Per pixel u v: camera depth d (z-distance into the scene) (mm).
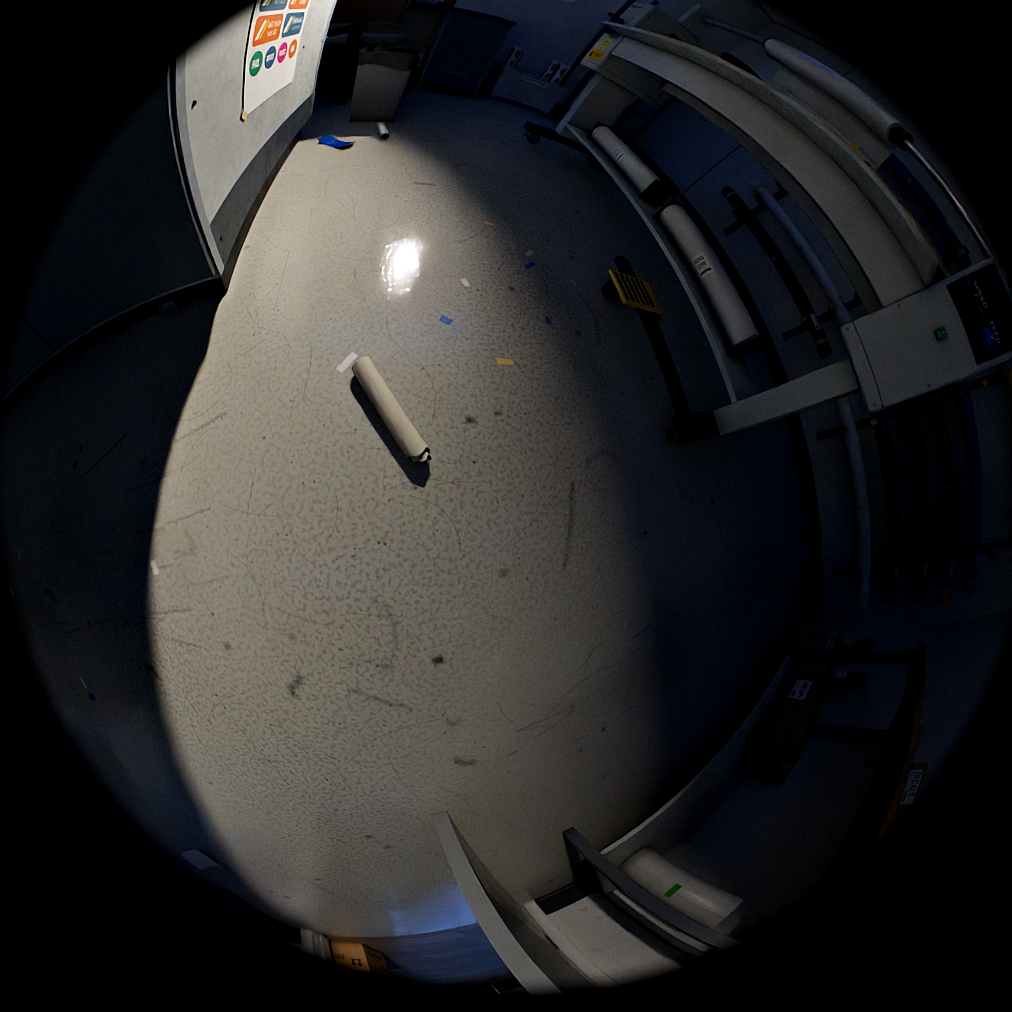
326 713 373
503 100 1240
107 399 233
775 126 234
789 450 1524
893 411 852
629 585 710
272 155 350
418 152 736
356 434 518
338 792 312
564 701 574
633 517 756
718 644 846
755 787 541
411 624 490
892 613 788
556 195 983
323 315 522
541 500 652
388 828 314
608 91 697
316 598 429
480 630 540
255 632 359
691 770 703
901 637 620
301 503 452
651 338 791
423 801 379
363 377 509
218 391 401
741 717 888
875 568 986
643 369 901
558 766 523
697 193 1667
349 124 632
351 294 556
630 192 854
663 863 280
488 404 645
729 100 278
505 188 858
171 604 278
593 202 1101
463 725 474
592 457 734
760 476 1186
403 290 611
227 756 223
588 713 590
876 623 899
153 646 222
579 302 844
